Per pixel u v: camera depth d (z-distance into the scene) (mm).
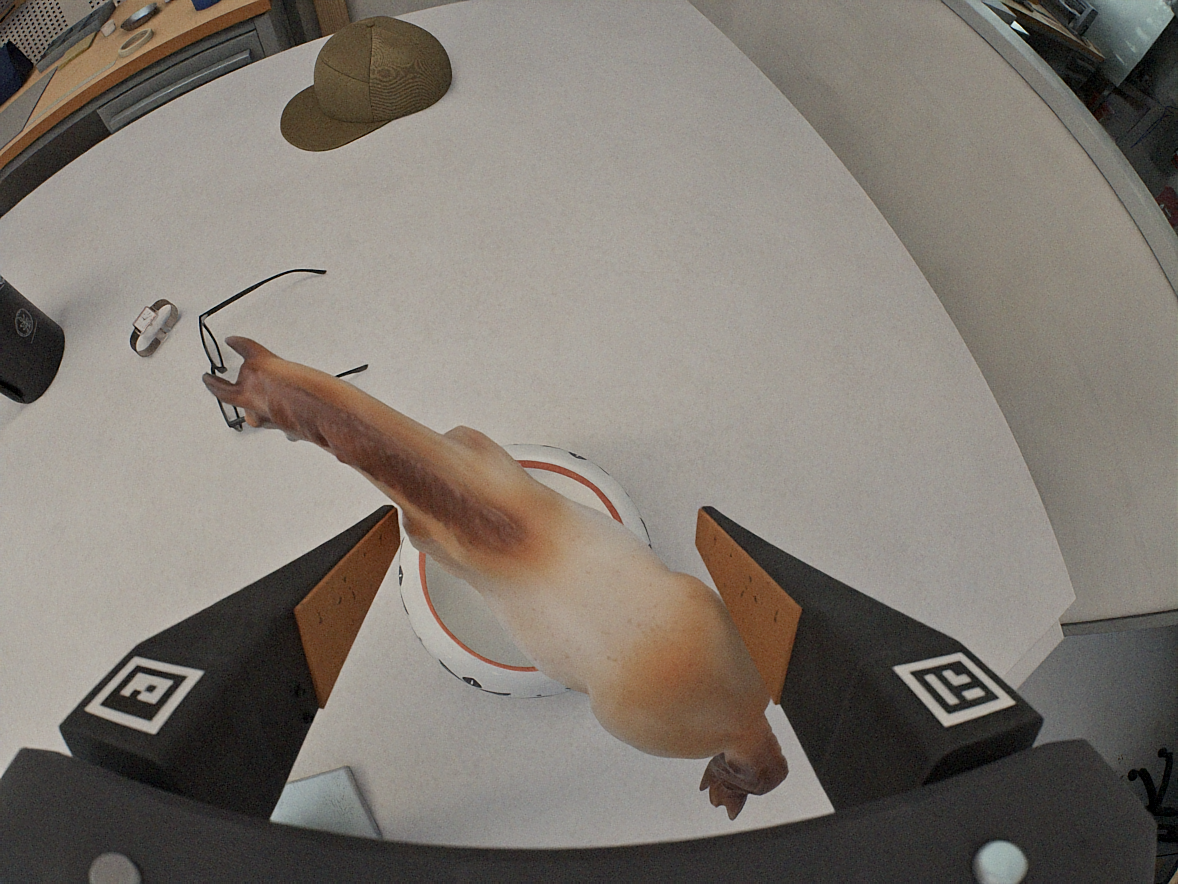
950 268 983
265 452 467
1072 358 757
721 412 532
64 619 378
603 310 552
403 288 535
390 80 550
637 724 127
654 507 496
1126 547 709
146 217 532
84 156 560
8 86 597
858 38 908
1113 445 708
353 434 116
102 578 402
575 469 399
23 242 500
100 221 524
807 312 584
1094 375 717
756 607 112
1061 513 868
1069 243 679
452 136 610
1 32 449
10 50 506
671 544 487
